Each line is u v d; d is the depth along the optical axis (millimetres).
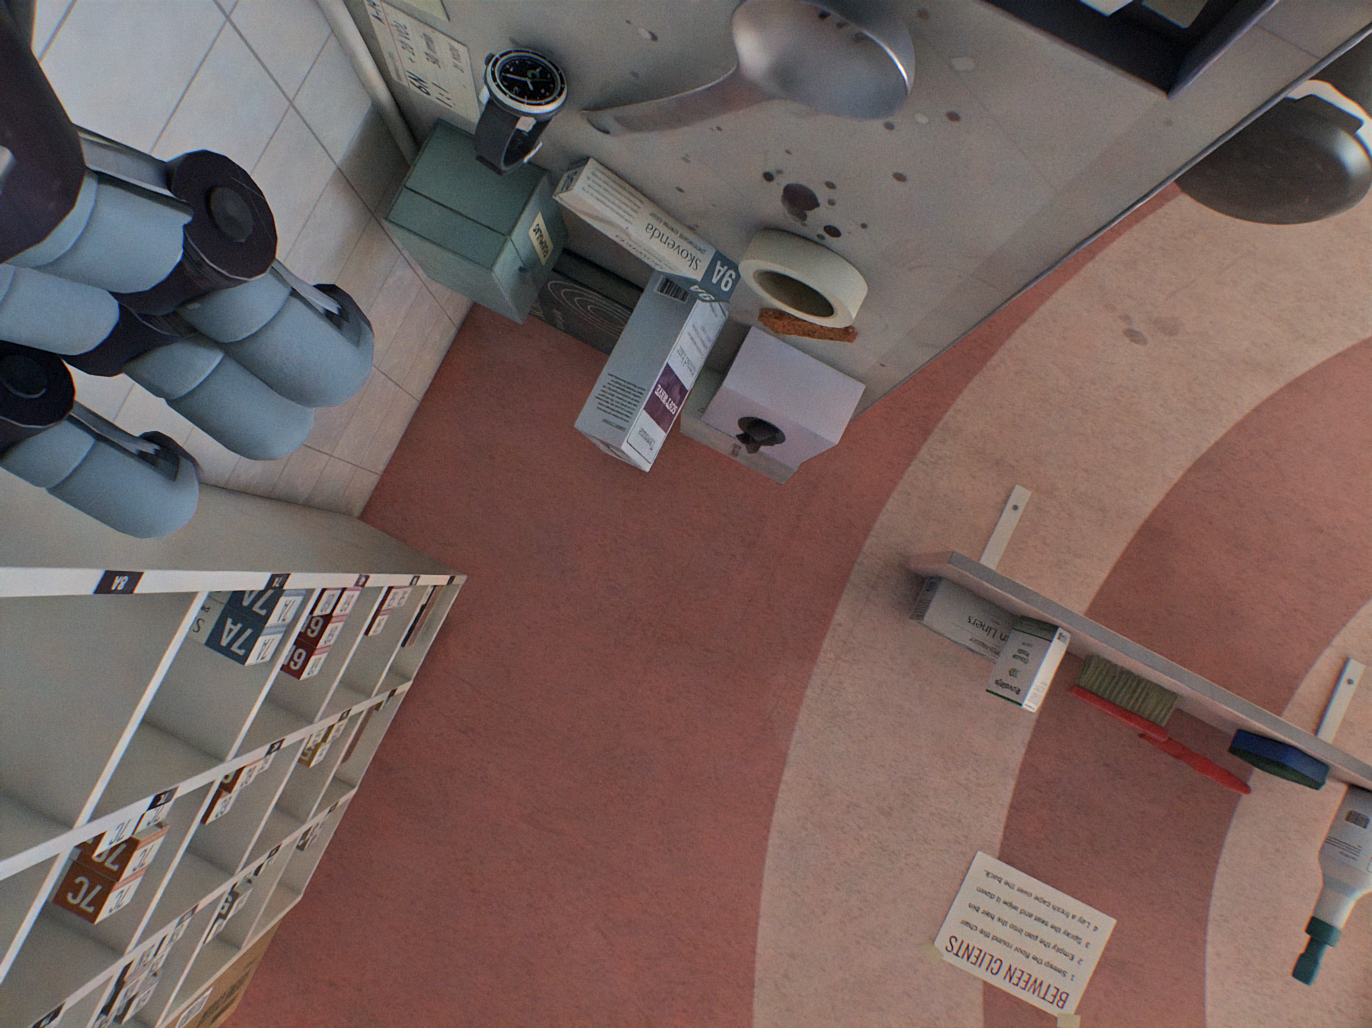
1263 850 1352
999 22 387
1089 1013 1330
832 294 683
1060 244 524
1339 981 1344
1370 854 1191
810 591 1353
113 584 425
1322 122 1109
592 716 1332
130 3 507
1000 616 1273
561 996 1308
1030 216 512
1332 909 1206
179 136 596
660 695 1337
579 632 1339
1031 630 1219
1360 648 1375
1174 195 1407
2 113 61
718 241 767
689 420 1198
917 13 405
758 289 747
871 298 726
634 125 611
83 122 516
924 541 1363
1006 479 1372
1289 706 1366
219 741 699
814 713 1343
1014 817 1343
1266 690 1366
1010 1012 1327
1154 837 1348
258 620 653
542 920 1313
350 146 805
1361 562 1382
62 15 470
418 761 1321
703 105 505
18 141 63
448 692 1328
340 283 914
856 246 652
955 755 1346
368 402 1140
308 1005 1296
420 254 853
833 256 678
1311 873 1352
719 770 1334
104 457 133
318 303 120
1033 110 428
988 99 436
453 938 1308
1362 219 1414
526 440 1353
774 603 1350
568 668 1335
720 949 1319
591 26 545
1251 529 1380
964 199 528
